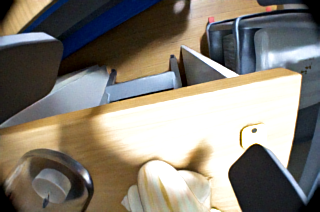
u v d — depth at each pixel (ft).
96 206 0.590
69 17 2.061
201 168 0.479
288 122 0.403
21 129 0.473
